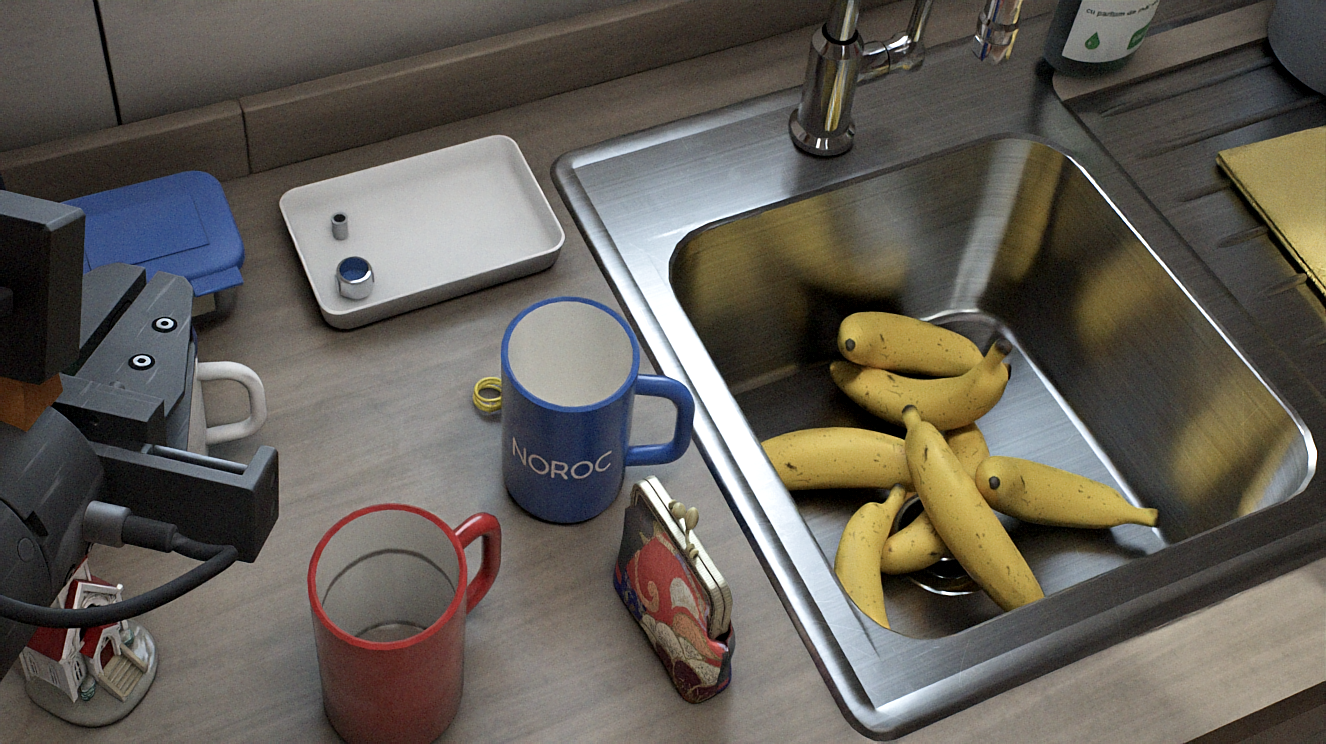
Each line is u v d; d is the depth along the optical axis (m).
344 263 1.044
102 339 0.550
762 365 1.229
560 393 0.978
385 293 1.049
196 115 1.066
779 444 1.151
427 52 1.143
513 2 1.149
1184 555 0.970
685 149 1.158
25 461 0.471
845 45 1.150
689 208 1.121
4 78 1.014
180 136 1.064
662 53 1.207
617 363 0.940
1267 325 1.102
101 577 0.905
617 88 1.197
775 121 1.185
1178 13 1.299
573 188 1.122
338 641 0.783
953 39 1.263
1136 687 0.914
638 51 1.195
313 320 1.033
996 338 1.283
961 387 1.145
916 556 1.114
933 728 0.887
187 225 1.004
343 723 0.838
